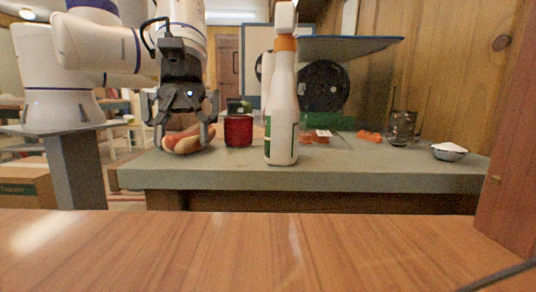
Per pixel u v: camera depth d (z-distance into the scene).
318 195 0.335
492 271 0.132
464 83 0.392
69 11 0.369
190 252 0.143
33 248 0.145
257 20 3.989
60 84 0.569
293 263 0.135
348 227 0.173
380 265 0.135
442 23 0.442
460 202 0.316
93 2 0.373
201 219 0.181
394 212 0.341
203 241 0.154
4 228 0.165
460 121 0.399
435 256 0.143
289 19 0.245
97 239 0.154
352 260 0.139
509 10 0.322
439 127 0.445
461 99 0.397
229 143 0.377
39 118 0.551
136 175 0.274
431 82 0.468
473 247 0.152
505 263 0.138
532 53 0.138
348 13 0.924
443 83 0.437
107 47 0.382
